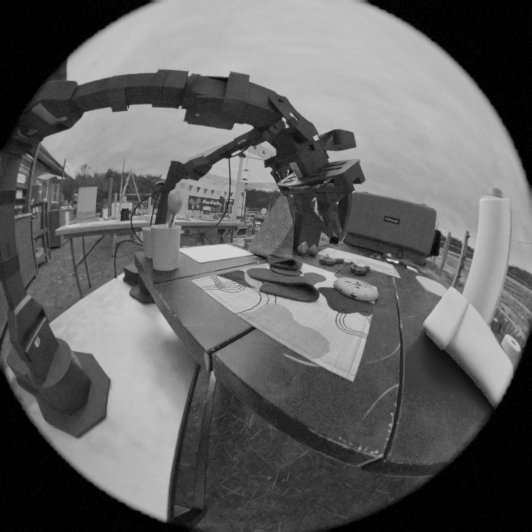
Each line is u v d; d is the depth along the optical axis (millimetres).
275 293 266
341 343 164
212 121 156
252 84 121
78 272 1417
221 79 110
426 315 220
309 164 187
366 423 67
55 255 1627
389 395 87
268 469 299
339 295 291
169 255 295
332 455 60
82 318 281
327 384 111
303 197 235
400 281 429
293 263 432
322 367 131
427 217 741
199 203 4967
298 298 257
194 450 342
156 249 283
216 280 293
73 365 114
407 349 142
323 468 276
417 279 476
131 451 74
